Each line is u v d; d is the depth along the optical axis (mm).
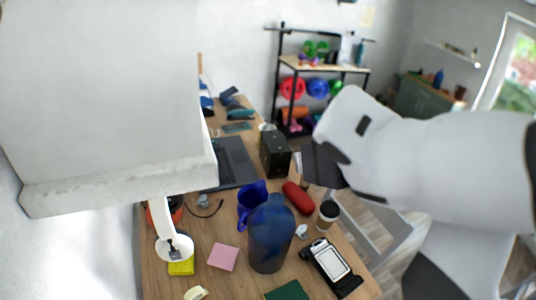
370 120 189
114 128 189
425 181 131
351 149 185
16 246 135
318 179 283
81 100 158
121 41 146
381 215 714
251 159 976
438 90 2160
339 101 192
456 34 1916
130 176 212
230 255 612
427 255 162
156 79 179
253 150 1027
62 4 102
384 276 1290
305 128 2460
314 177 295
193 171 238
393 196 170
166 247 346
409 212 1757
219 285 544
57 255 215
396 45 2623
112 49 146
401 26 2442
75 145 179
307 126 2499
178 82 189
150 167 226
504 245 115
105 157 203
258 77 2255
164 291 503
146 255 576
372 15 2211
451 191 112
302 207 753
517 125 78
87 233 330
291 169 949
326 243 644
